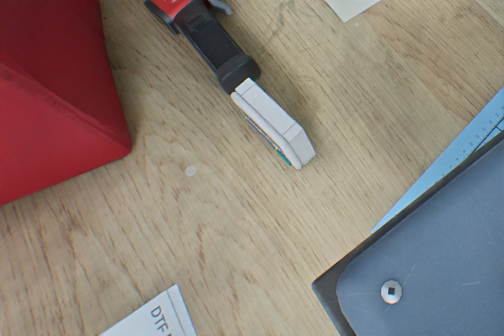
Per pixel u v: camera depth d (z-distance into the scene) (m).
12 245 0.440
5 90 0.336
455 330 0.208
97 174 0.466
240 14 0.548
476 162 0.251
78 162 0.443
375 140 0.478
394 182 0.459
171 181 0.462
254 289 0.418
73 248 0.436
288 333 0.403
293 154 0.429
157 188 0.459
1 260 0.435
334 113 0.492
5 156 0.392
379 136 0.480
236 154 0.473
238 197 0.454
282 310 0.411
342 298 0.219
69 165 0.440
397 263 0.220
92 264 0.430
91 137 0.421
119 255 0.433
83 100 0.405
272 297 0.415
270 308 0.412
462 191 0.236
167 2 0.509
